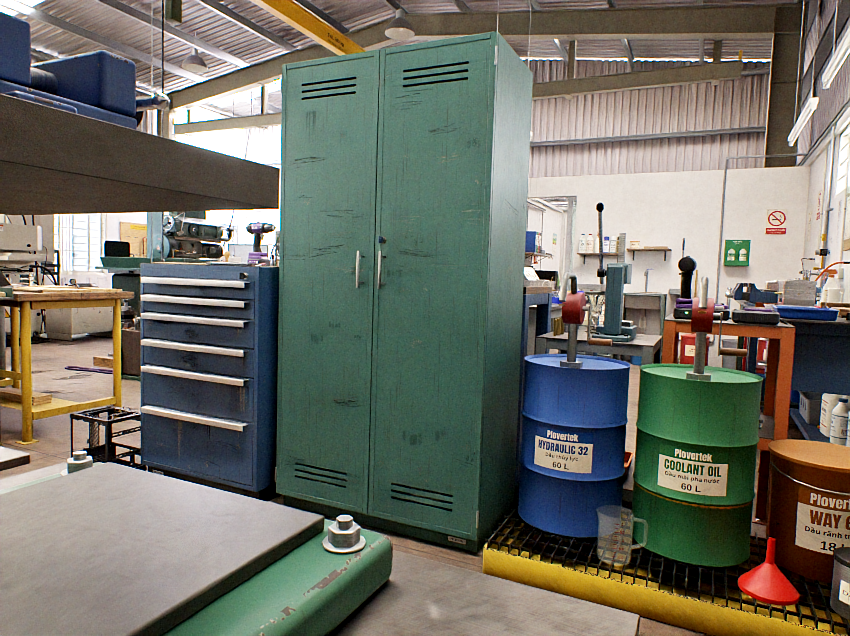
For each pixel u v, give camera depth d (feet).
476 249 6.602
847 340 8.100
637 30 27.394
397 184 6.995
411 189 6.918
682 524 5.997
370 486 7.370
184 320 8.253
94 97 0.924
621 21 27.678
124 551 1.014
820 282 17.179
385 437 7.243
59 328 24.676
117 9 29.478
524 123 7.473
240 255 41.226
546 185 25.199
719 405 5.825
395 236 7.042
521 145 7.415
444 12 31.220
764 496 8.120
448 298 6.782
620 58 35.930
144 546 1.035
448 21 31.443
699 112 34.176
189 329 8.373
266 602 0.931
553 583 6.065
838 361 8.157
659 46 33.192
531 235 28.820
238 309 7.955
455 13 31.052
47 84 0.947
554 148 37.984
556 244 36.654
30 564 0.961
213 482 8.453
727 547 5.939
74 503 1.210
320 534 1.178
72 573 0.937
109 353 20.941
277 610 0.911
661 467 6.124
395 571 1.236
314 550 1.110
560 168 37.882
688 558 5.985
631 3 28.472
